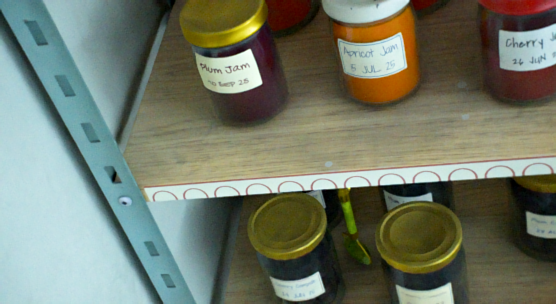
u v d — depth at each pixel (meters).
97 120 0.663
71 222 0.698
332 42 0.807
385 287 0.968
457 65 0.742
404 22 0.678
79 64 0.735
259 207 0.922
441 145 0.677
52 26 0.601
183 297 0.826
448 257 0.822
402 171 0.674
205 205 1.030
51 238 0.665
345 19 0.663
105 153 0.690
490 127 0.679
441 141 0.680
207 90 0.797
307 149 0.708
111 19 0.808
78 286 0.701
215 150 0.733
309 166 0.693
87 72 0.749
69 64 0.625
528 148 0.654
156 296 0.859
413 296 0.856
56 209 0.676
